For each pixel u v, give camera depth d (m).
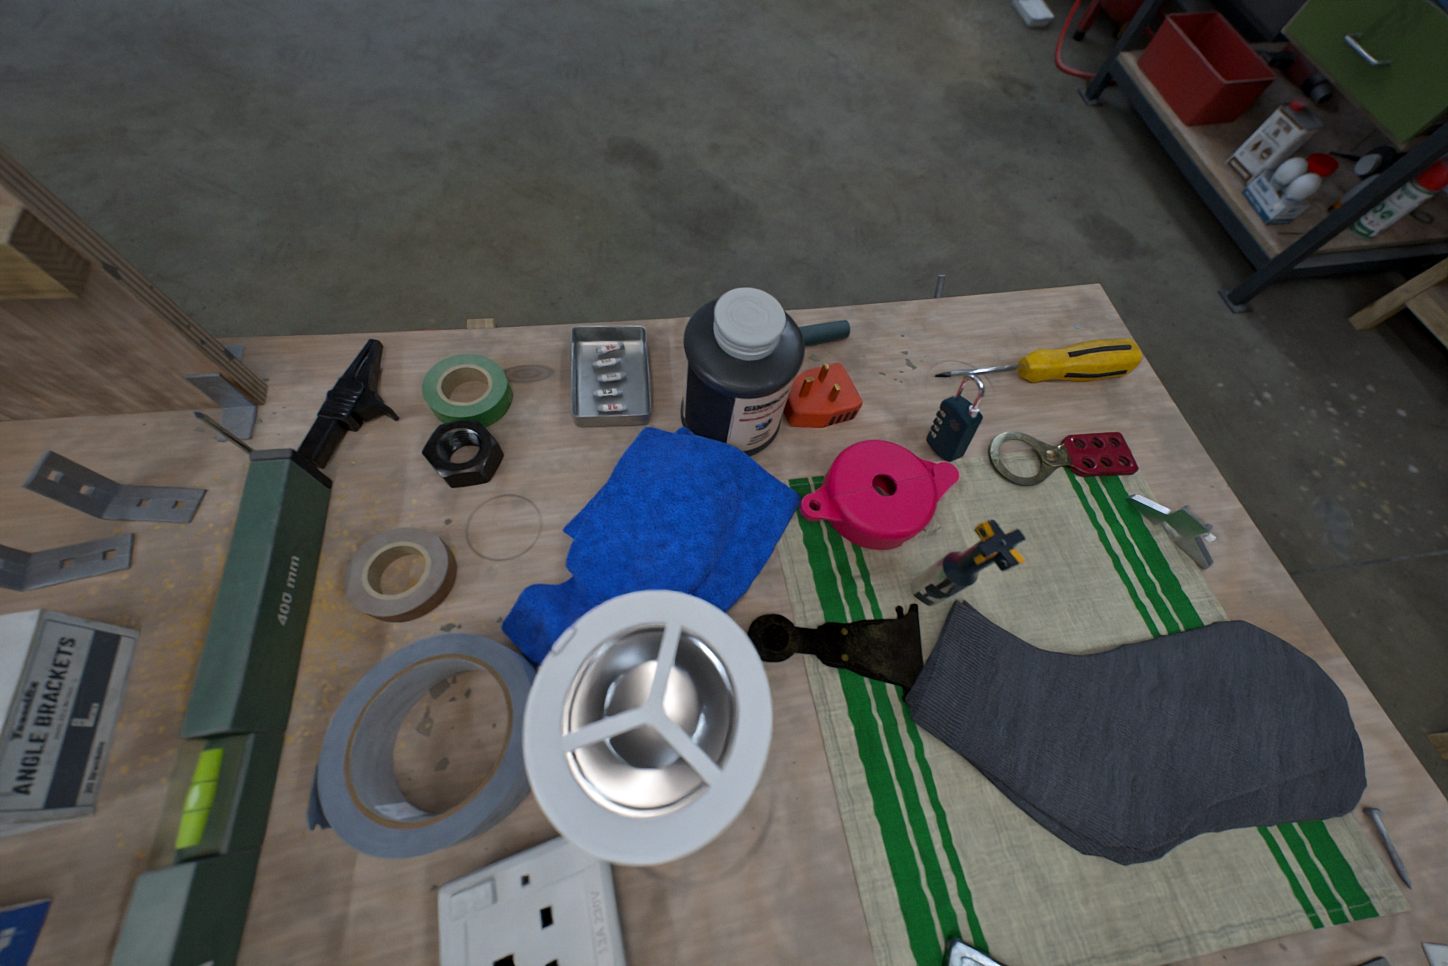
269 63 1.821
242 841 0.321
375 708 0.335
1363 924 0.381
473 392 0.478
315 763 0.354
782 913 0.345
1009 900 0.360
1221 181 1.819
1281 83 2.086
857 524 0.428
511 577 0.413
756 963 0.334
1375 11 1.469
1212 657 0.430
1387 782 0.420
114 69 1.727
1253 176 1.795
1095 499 0.496
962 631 0.413
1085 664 0.413
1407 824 0.410
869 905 0.350
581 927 0.311
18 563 0.380
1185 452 0.530
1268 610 0.468
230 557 0.353
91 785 0.336
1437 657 1.363
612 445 0.470
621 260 1.647
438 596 0.392
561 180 1.761
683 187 1.811
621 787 0.251
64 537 0.397
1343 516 1.508
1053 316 0.591
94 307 0.357
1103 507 0.493
